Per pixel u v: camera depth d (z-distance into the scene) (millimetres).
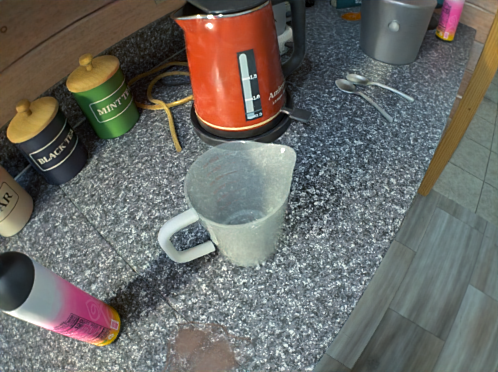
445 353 993
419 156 448
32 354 304
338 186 427
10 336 317
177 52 684
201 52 372
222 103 423
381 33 553
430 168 1299
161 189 448
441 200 1418
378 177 431
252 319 330
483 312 1060
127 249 393
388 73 584
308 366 293
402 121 497
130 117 522
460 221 1336
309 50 650
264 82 412
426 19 505
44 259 389
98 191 456
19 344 311
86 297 272
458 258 1227
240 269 367
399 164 442
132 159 490
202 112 459
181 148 495
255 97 420
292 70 505
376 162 447
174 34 650
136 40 579
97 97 449
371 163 447
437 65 602
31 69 442
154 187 452
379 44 578
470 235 1285
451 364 961
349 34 692
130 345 316
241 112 433
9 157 463
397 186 419
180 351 311
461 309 1088
